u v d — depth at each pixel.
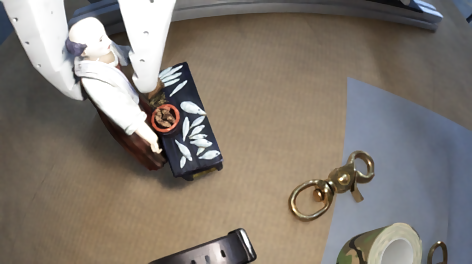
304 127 0.211
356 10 0.286
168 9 0.055
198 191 0.187
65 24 0.064
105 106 0.071
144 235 0.169
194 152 0.114
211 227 0.173
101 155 0.202
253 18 0.287
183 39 0.270
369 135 0.205
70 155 0.202
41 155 0.202
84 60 0.070
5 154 0.202
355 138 0.204
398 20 0.296
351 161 0.183
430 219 0.159
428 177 0.180
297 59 0.251
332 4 0.284
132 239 0.167
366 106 0.221
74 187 0.186
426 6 0.283
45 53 0.058
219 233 0.171
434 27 0.298
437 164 0.185
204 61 0.251
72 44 0.059
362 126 0.210
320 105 0.222
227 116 0.218
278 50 0.258
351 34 0.277
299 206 0.179
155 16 0.055
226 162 0.198
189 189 0.187
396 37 0.283
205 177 0.192
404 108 0.220
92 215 0.175
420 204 0.168
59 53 0.065
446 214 0.158
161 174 0.194
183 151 0.111
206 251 0.103
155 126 0.109
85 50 0.062
